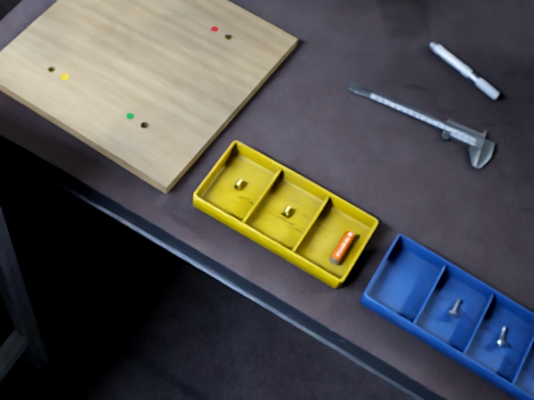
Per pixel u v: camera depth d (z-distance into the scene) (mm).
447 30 1214
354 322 1003
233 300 1645
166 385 1569
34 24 1176
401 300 1014
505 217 1071
